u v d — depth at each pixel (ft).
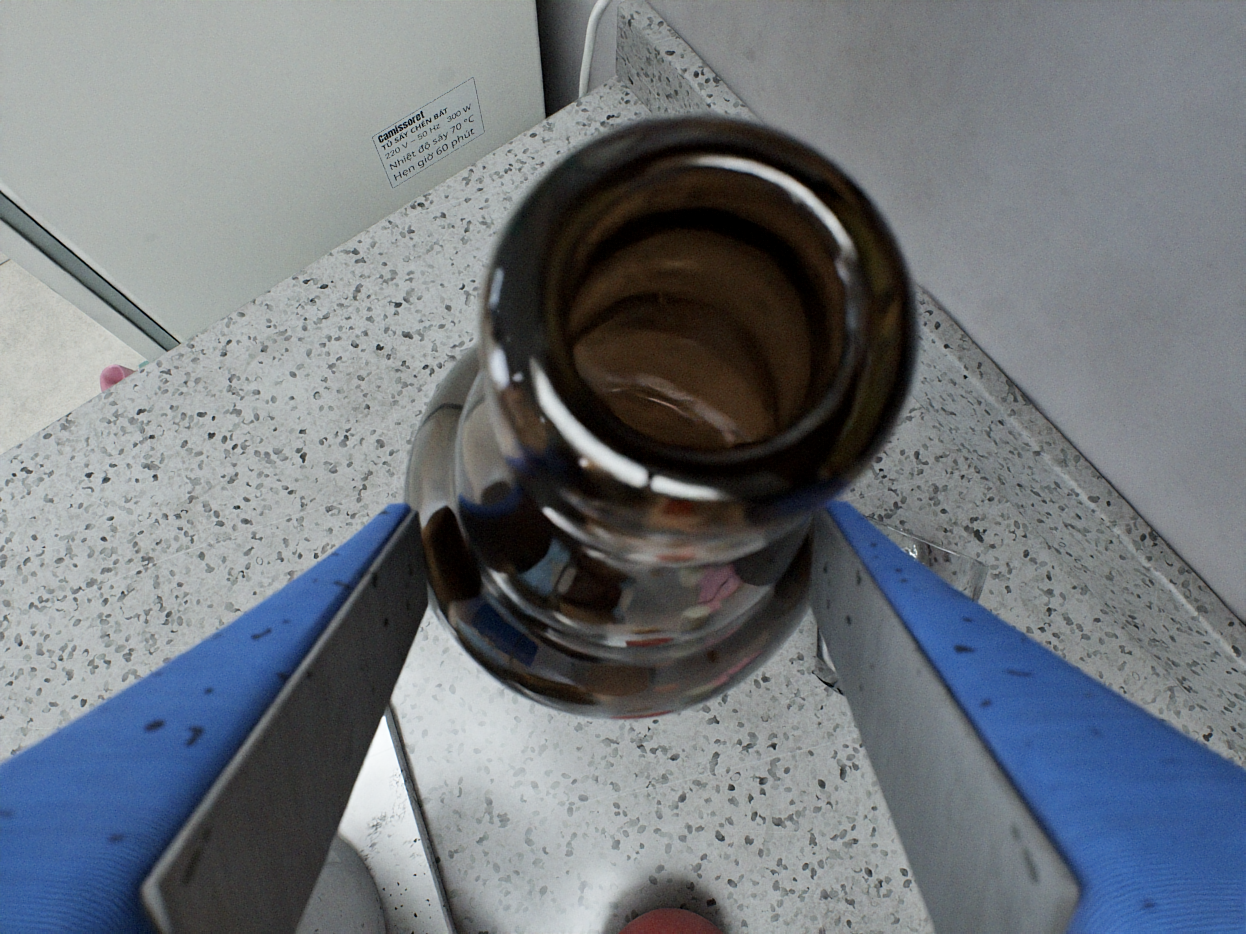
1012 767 0.192
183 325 1.837
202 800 0.187
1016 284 1.297
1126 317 1.159
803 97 1.449
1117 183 1.043
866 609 0.286
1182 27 0.869
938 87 1.187
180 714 0.209
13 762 0.191
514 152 1.771
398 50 1.602
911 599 0.268
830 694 1.464
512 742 1.425
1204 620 1.324
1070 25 0.969
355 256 1.688
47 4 1.138
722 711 1.450
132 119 1.358
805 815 1.405
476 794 1.399
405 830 1.344
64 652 1.446
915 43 1.173
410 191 1.972
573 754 1.422
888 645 0.262
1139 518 1.370
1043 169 1.123
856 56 1.283
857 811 1.409
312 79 1.526
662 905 1.358
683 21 1.608
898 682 0.252
